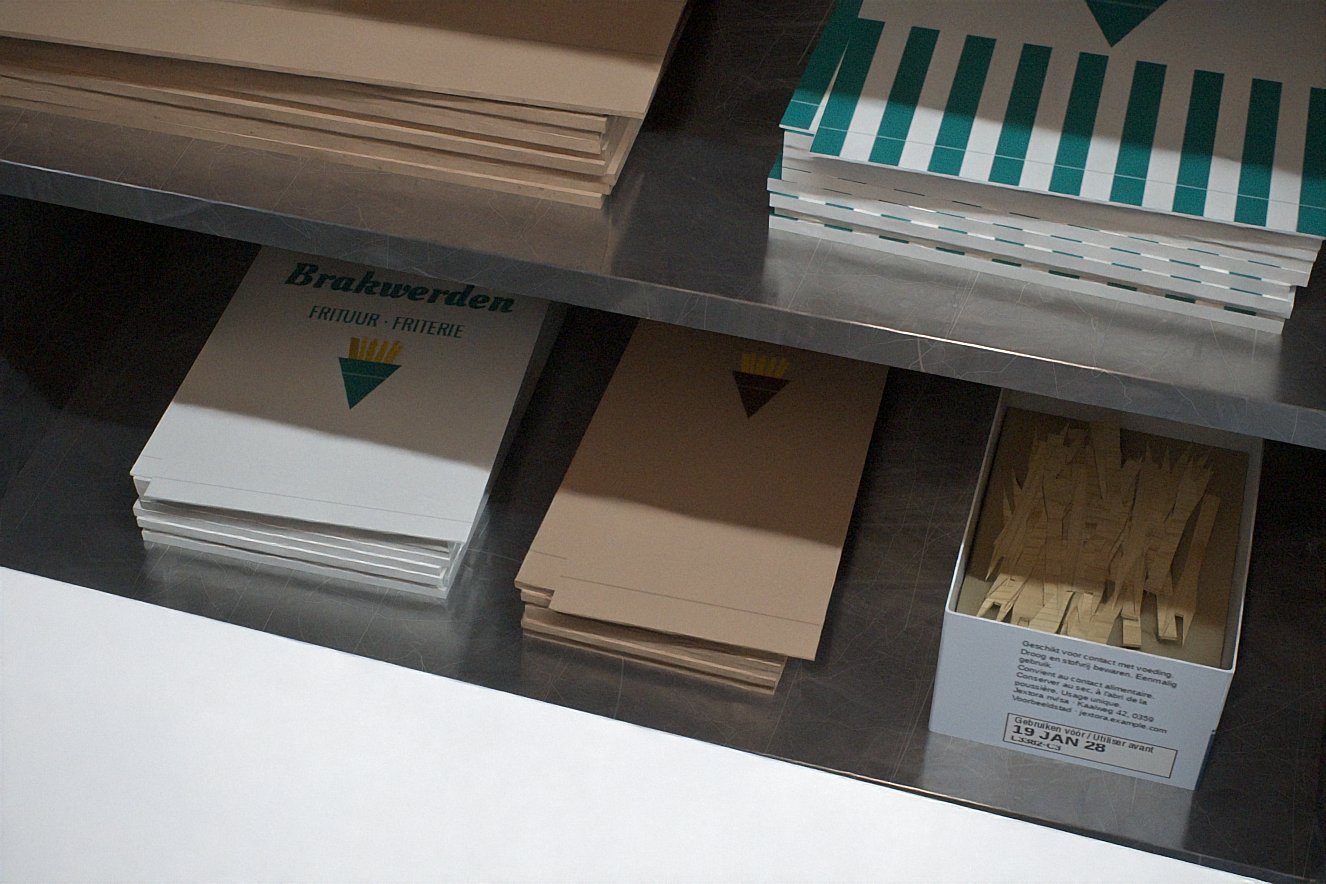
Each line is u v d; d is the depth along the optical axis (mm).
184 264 1062
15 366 941
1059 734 844
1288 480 963
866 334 680
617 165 710
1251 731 866
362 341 958
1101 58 702
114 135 743
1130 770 848
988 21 716
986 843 372
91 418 987
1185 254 665
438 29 713
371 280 987
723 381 952
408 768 382
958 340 673
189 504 909
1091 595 854
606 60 702
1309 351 670
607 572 874
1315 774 851
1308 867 821
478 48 706
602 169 704
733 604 862
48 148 738
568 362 1014
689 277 693
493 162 716
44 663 398
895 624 904
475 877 367
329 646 894
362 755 384
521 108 692
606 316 1037
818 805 377
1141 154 667
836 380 952
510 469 965
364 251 716
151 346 1020
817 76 696
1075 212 666
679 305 694
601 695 877
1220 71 697
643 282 691
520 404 976
